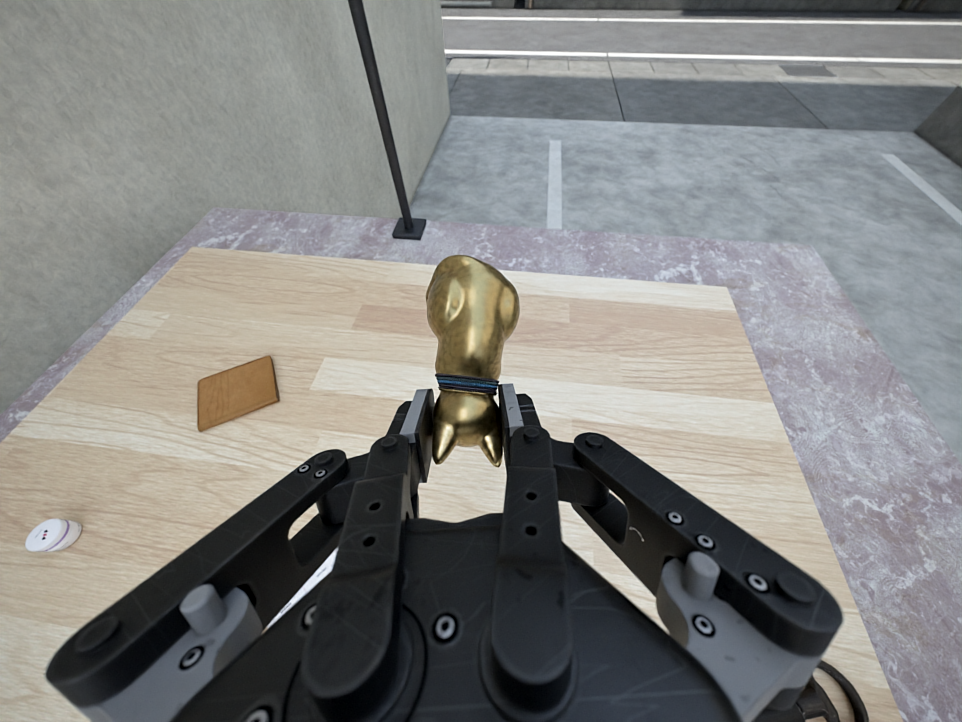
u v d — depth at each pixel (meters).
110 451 0.418
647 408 0.441
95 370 0.488
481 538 0.068
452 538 0.069
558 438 0.419
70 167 0.569
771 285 0.568
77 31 0.561
